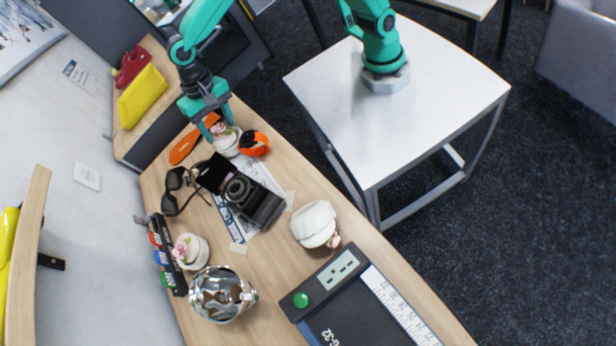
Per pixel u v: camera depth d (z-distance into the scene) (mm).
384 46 535
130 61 1020
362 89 706
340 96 742
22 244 201
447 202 964
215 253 500
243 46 2001
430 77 585
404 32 704
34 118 537
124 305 410
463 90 509
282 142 537
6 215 218
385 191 1177
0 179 335
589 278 333
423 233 979
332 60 833
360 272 319
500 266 688
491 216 801
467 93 499
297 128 1694
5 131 409
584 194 464
